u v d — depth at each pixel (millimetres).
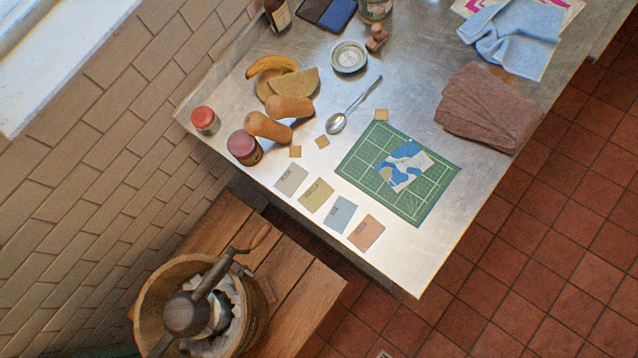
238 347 1098
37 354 1191
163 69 965
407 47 1092
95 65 816
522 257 1754
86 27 774
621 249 1712
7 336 1051
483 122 981
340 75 1096
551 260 1735
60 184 914
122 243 1214
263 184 1038
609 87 1910
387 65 1085
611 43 1969
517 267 1745
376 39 1079
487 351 1671
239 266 1106
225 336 1215
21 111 740
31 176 842
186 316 1043
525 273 1734
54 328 1185
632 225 1732
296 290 1387
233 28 1078
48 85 748
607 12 1043
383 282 1607
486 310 1715
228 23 1052
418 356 1700
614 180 1792
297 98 1027
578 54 1022
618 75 1920
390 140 1023
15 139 735
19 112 740
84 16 782
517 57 1038
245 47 1136
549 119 1905
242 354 1308
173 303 1058
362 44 1114
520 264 1747
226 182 1516
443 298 1750
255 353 1348
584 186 1801
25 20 779
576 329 1652
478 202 954
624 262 1697
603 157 1825
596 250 1723
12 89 756
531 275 1729
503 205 1824
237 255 1449
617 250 1713
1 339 1040
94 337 1386
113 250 1199
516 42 1040
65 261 1064
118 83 884
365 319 1768
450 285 1760
